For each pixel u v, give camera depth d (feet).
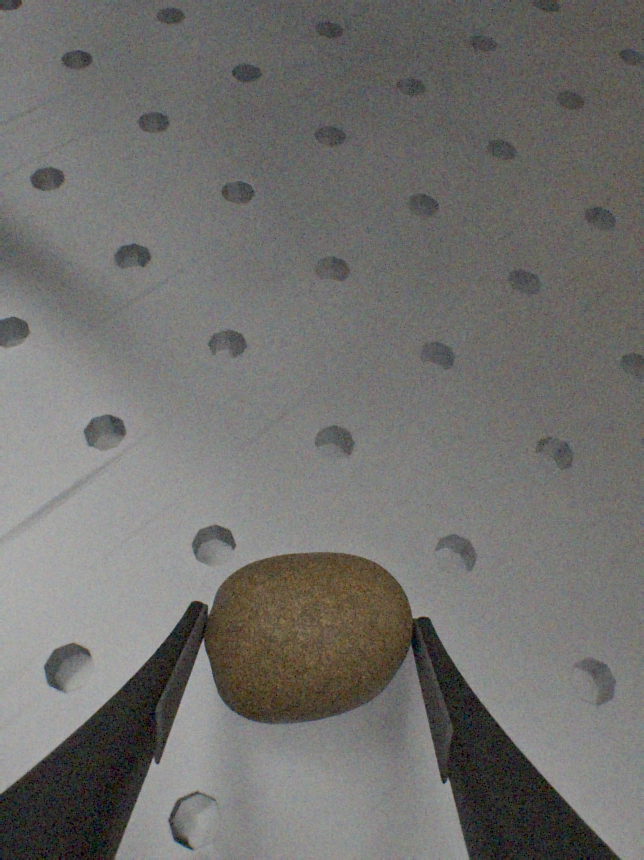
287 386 0.797
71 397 0.768
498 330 0.858
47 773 0.360
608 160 1.017
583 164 1.009
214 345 0.839
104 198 0.904
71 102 0.980
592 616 0.703
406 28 1.122
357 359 0.822
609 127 1.051
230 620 0.532
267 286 0.860
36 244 0.861
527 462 0.778
